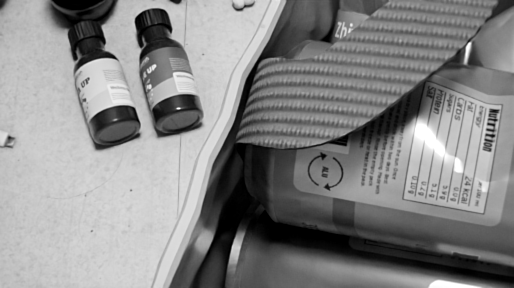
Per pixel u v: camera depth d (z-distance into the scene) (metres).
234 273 0.317
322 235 0.315
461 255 0.284
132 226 0.649
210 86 0.696
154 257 0.640
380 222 0.279
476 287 0.293
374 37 0.253
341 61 0.256
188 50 0.709
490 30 0.369
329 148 0.273
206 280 0.335
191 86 0.661
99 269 0.635
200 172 0.248
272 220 0.325
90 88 0.654
